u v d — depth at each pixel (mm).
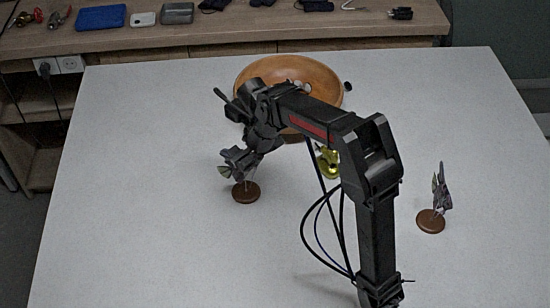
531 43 2558
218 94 1001
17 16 1648
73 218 1172
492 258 1102
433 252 1115
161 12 1642
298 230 1156
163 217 1178
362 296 914
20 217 2181
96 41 1591
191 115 1411
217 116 1408
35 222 2165
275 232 1152
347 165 747
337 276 1077
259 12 1693
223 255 1111
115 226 1159
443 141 1347
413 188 1239
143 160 1298
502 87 1504
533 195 1222
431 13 1703
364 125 748
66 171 1271
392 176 763
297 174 1268
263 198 1218
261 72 1445
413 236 1145
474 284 1059
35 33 1629
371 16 1682
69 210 1188
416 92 1482
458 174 1269
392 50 1621
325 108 821
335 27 1638
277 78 1457
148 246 1124
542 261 1094
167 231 1152
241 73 1388
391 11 1668
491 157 1309
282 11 1698
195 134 1361
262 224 1167
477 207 1199
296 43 1711
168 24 1643
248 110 997
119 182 1248
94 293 1042
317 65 1432
